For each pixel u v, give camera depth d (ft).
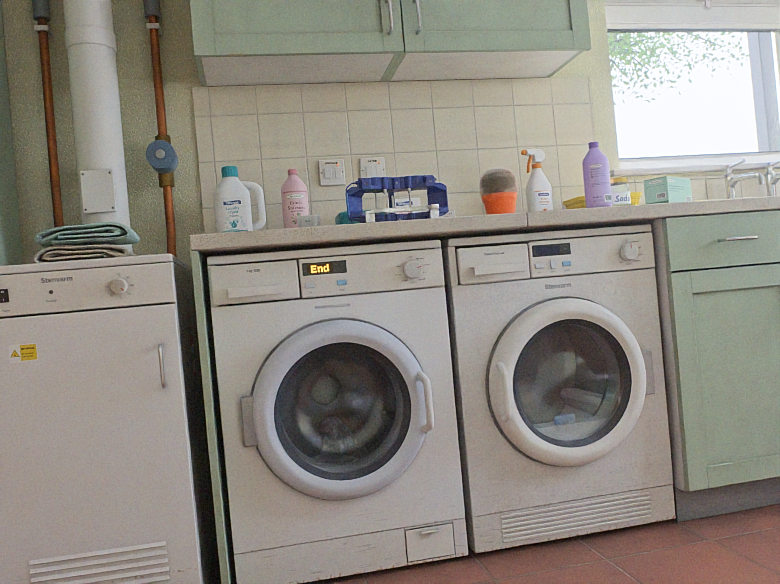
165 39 7.191
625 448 6.142
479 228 5.713
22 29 6.913
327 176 7.429
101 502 5.096
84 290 5.102
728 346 6.215
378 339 5.554
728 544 5.673
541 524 5.970
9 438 4.977
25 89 6.911
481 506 5.866
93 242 5.543
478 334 5.884
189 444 5.277
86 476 5.078
